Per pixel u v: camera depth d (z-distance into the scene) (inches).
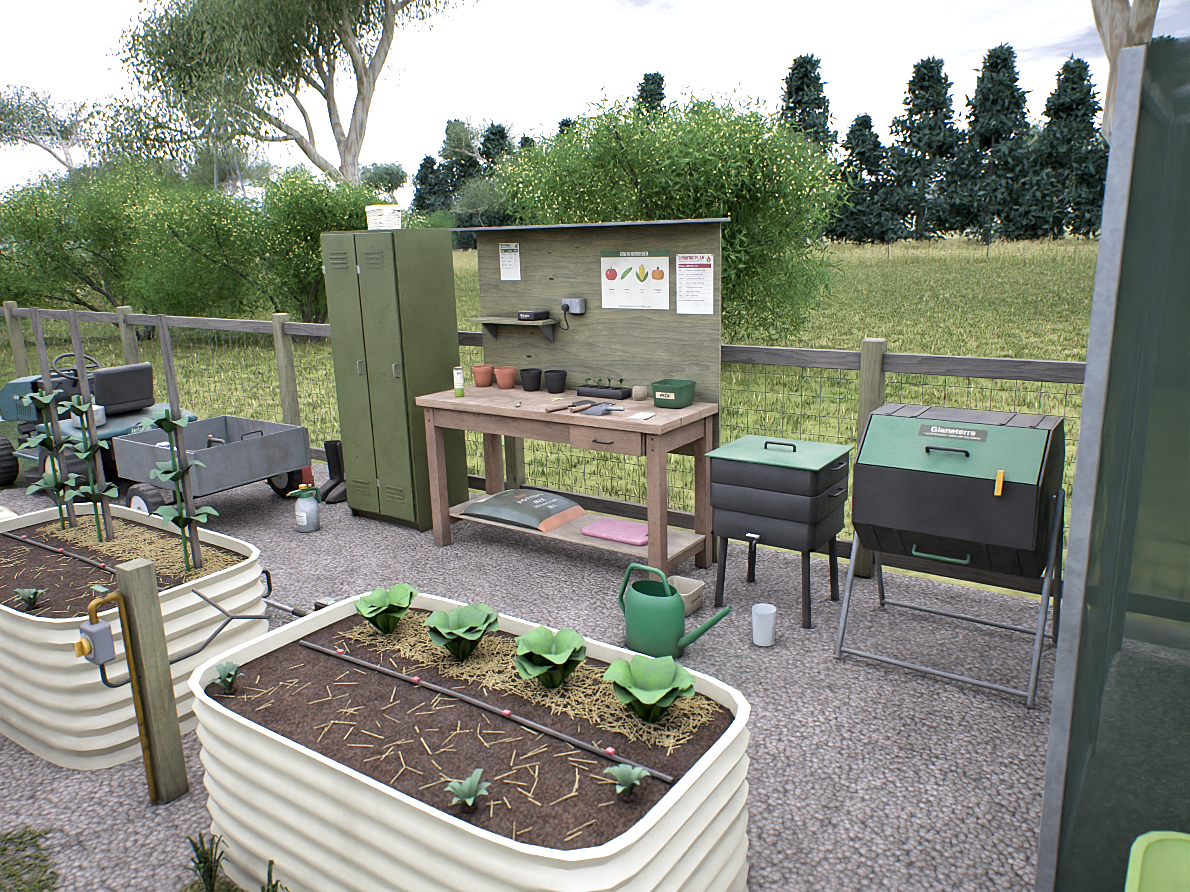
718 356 174.23
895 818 104.49
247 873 95.79
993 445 126.49
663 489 163.86
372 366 205.96
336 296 207.95
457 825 72.27
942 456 128.98
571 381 196.61
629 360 186.52
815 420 318.83
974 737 120.34
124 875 99.32
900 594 167.13
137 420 246.44
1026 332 544.96
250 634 135.22
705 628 139.21
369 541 205.58
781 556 188.16
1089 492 73.08
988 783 110.50
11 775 118.94
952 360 157.90
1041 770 112.83
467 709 93.57
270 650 108.32
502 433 182.47
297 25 959.97
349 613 117.79
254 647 106.38
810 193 392.59
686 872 78.45
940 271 1226.95
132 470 219.56
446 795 79.34
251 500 241.41
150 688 108.06
